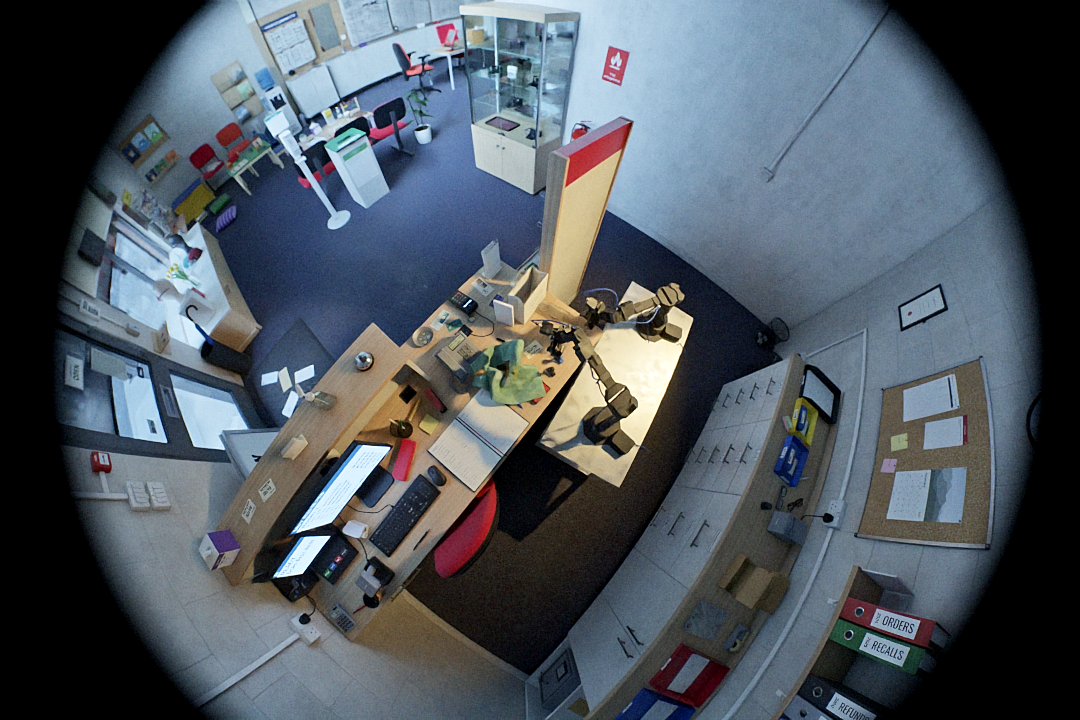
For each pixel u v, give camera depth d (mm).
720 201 1977
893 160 815
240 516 730
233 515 724
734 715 567
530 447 1994
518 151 2366
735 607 933
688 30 1058
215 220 2539
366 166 2286
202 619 389
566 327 1132
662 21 1088
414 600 1509
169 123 1409
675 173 2048
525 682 1298
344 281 2319
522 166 2508
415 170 2910
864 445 980
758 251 2069
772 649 701
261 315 2126
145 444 623
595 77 1708
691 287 2611
